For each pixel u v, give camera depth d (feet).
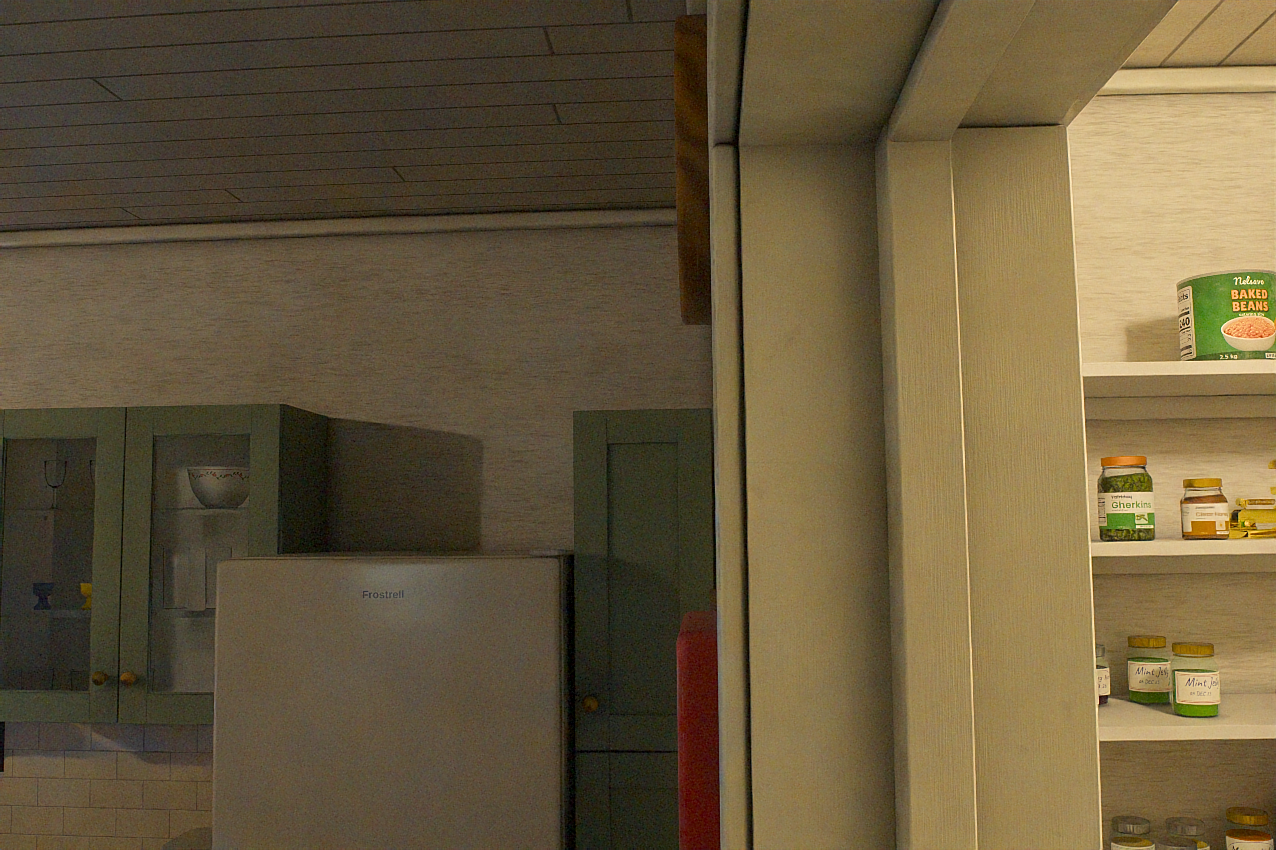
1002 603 1.584
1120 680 6.220
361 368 9.389
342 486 9.301
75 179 8.278
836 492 1.686
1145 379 5.546
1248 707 5.696
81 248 9.666
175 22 5.753
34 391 9.567
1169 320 6.396
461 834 6.725
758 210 1.736
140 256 9.621
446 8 5.667
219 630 6.946
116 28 5.802
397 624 6.876
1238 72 6.377
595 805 7.042
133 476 8.336
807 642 1.667
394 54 6.210
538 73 6.505
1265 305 5.504
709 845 2.317
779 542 1.685
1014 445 1.604
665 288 9.282
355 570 6.926
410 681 6.836
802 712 1.658
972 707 1.531
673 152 7.911
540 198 8.975
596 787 7.052
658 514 7.221
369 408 9.351
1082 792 1.551
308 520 8.851
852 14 1.295
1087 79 1.486
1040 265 1.627
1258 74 6.368
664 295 9.277
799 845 1.639
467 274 9.407
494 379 9.303
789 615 1.673
